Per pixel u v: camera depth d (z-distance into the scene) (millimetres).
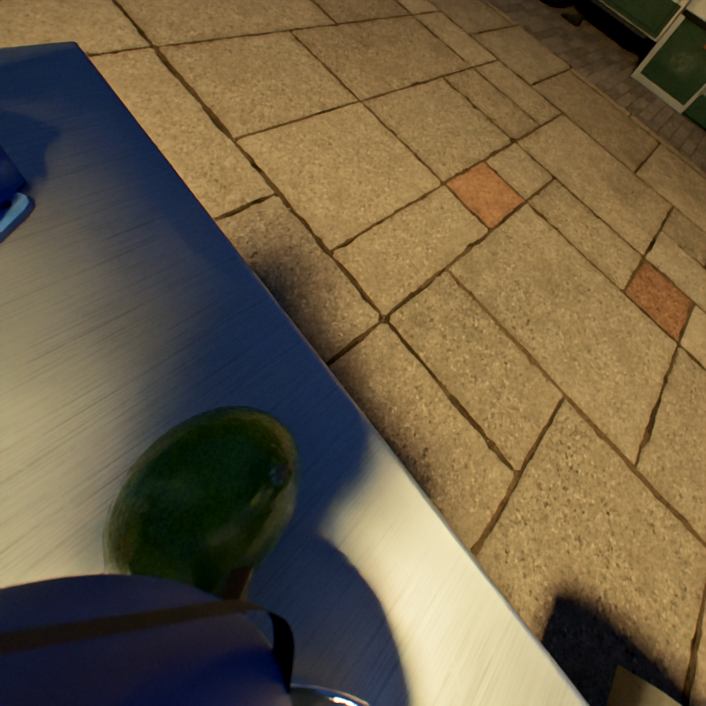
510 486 1062
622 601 994
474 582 160
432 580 156
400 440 1034
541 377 1297
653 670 932
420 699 136
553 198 1921
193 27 1727
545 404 1244
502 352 1302
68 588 53
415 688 137
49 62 238
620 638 946
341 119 1711
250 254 1192
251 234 1233
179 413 159
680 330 1684
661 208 2235
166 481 109
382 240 1401
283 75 1749
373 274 1304
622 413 1326
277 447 124
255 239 1227
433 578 156
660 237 2052
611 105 2864
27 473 134
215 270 198
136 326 172
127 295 178
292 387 179
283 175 1417
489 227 1643
